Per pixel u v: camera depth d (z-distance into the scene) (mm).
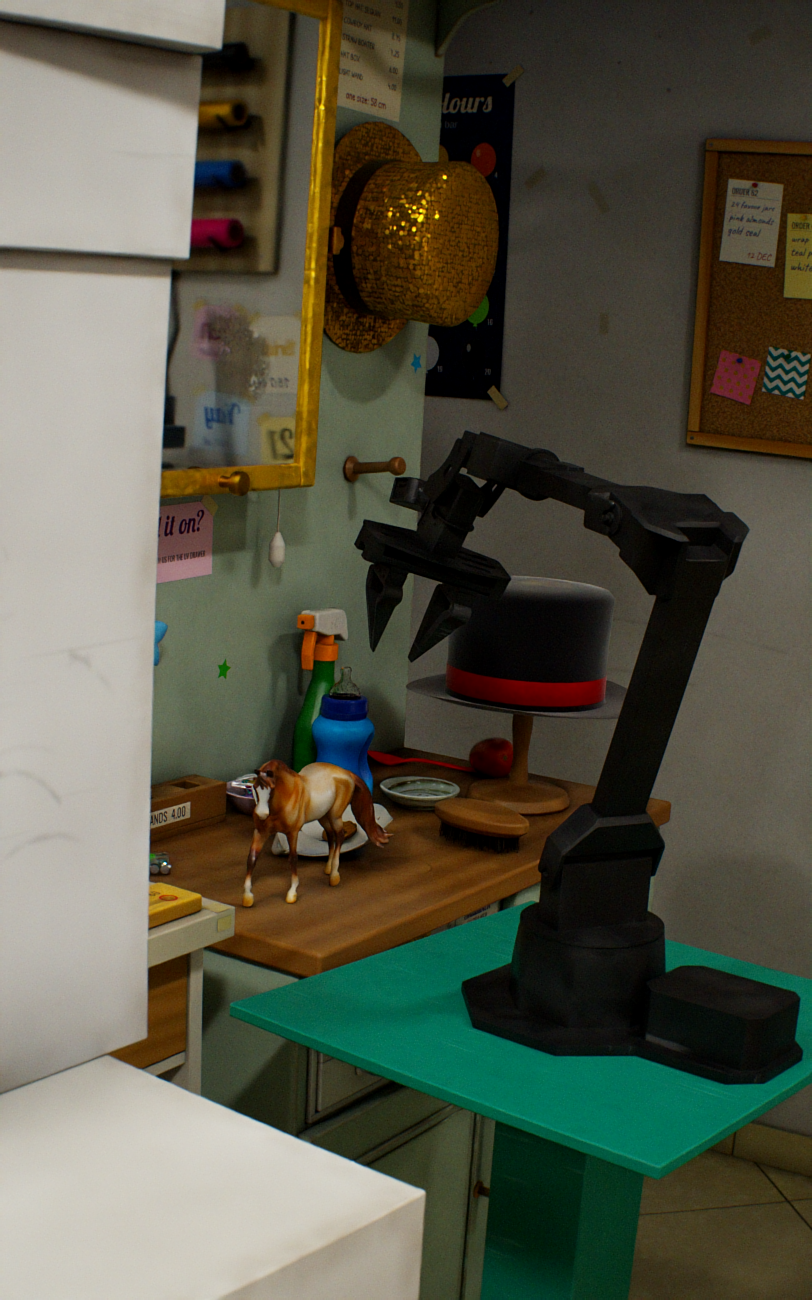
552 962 1452
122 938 504
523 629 2061
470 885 1850
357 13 2099
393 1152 1794
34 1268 380
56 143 433
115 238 456
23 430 445
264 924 1690
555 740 3191
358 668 2315
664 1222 2817
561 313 3083
